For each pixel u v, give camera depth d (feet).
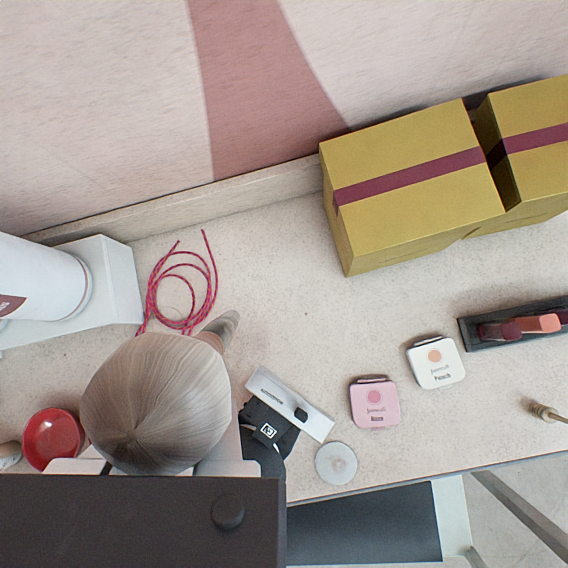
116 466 0.285
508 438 1.447
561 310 1.330
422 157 1.115
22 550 0.189
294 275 1.651
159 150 1.188
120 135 1.073
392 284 1.588
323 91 1.084
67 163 1.147
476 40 1.020
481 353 1.502
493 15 0.944
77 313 1.473
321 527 3.214
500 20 0.967
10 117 0.914
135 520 0.204
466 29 0.970
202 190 1.463
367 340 1.570
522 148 1.104
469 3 0.888
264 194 1.580
